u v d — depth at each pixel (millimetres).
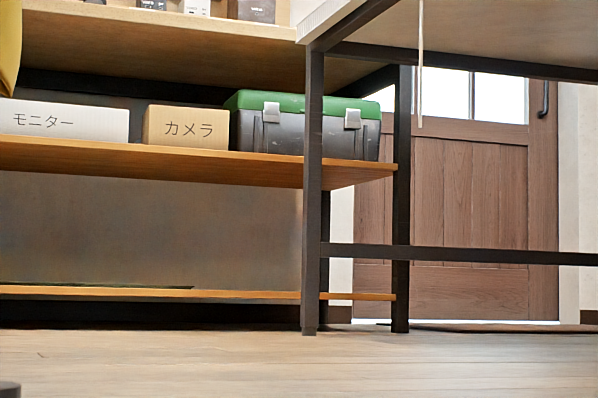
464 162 3382
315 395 916
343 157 2471
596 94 3439
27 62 2632
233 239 2918
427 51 2301
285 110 2430
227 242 2911
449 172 3358
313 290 2153
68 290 2128
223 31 2285
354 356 1491
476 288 3345
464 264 3347
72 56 2552
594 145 3416
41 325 2387
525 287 3415
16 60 1187
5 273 2678
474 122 3400
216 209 2907
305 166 2193
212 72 2702
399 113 2456
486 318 3349
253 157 2307
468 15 2008
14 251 2691
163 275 2833
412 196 3299
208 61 2573
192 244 2872
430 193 3324
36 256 2711
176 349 1577
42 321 2655
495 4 1928
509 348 1821
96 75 2760
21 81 2685
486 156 3416
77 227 2758
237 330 2381
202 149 2264
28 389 912
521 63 2384
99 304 2755
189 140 2315
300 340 1943
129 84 2791
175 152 2241
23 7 2126
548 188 3484
